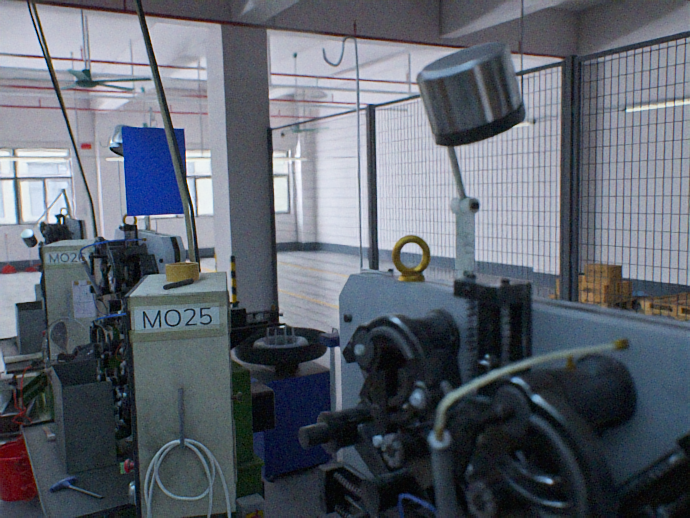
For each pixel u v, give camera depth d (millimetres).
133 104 17048
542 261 11406
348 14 8763
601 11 10453
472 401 737
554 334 769
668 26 9516
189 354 1747
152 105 17284
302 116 17868
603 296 9149
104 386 2436
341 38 8993
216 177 8462
